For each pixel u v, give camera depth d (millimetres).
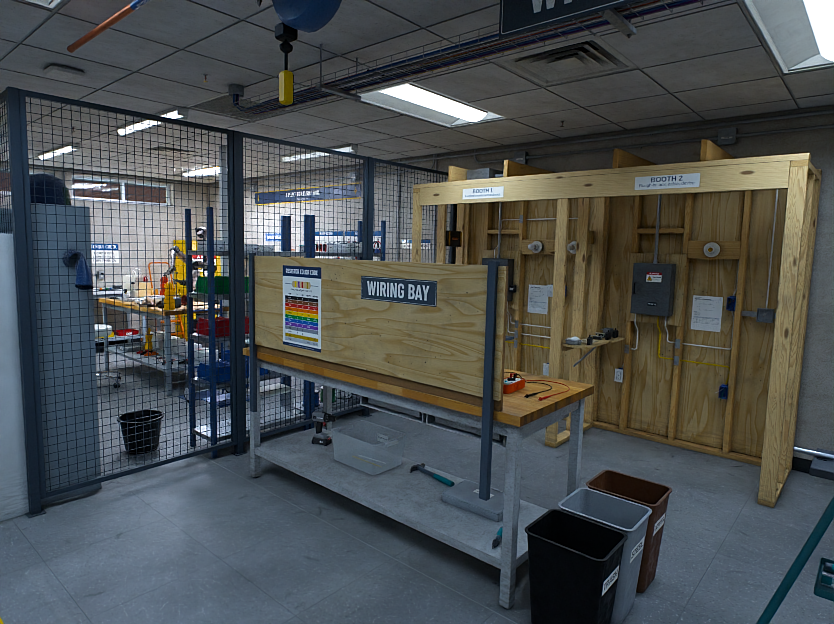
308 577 2607
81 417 3376
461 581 2602
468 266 2358
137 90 3778
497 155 5560
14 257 2992
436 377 2519
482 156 5680
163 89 3742
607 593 2096
